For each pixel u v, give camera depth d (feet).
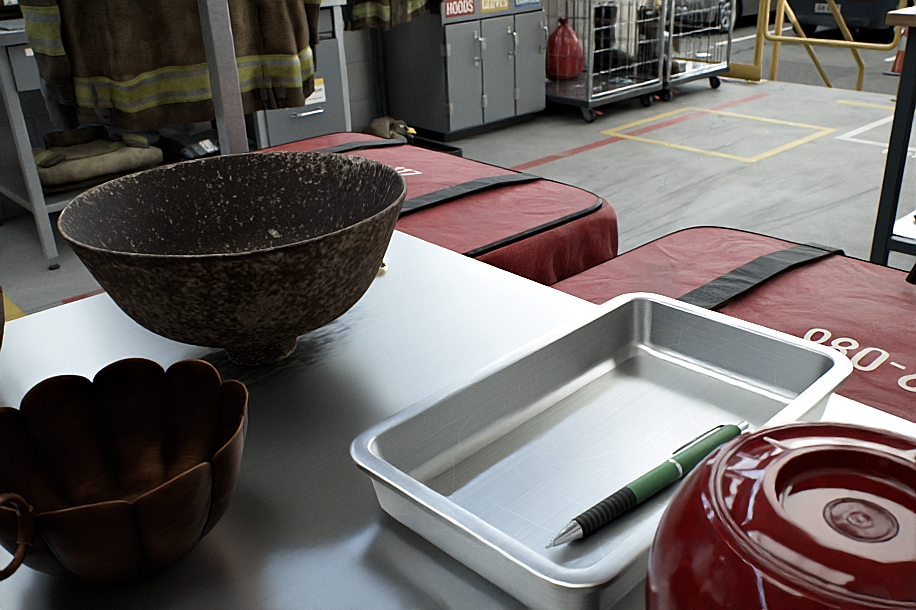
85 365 1.814
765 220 11.066
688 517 0.878
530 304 2.003
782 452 0.931
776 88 18.500
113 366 1.383
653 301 1.721
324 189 1.957
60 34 4.808
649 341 1.746
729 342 1.619
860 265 3.236
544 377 1.578
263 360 1.763
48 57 4.854
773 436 0.967
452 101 14.889
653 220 11.232
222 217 1.962
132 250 1.802
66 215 1.636
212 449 1.371
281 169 1.983
